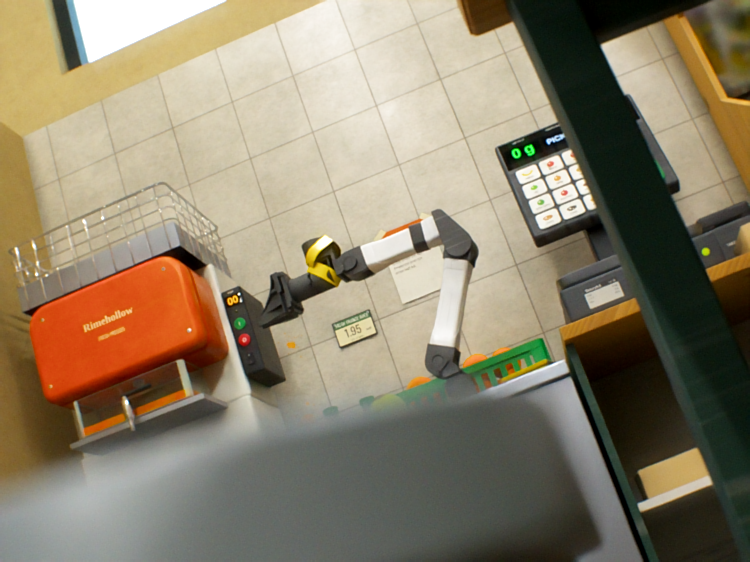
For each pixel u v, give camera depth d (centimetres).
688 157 274.8
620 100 69.4
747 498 61.1
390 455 7.4
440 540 7.3
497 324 274.5
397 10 305.0
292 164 299.3
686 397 63.6
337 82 303.1
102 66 322.8
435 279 280.9
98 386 244.9
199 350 245.6
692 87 279.5
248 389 254.1
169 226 250.8
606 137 68.9
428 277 281.5
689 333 64.5
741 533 60.8
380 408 7.6
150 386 237.4
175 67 316.6
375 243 234.8
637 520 199.0
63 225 256.6
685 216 270.9
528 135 263.9
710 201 270.5
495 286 277.2
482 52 295.6
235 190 301.1
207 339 245.8
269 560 6.8
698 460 208.0
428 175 289.4
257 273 292.9
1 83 330.1
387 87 299.2
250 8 316.3
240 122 306.6
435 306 279.4
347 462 7.3
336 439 7.3
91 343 246.3
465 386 8.4
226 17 317.3
